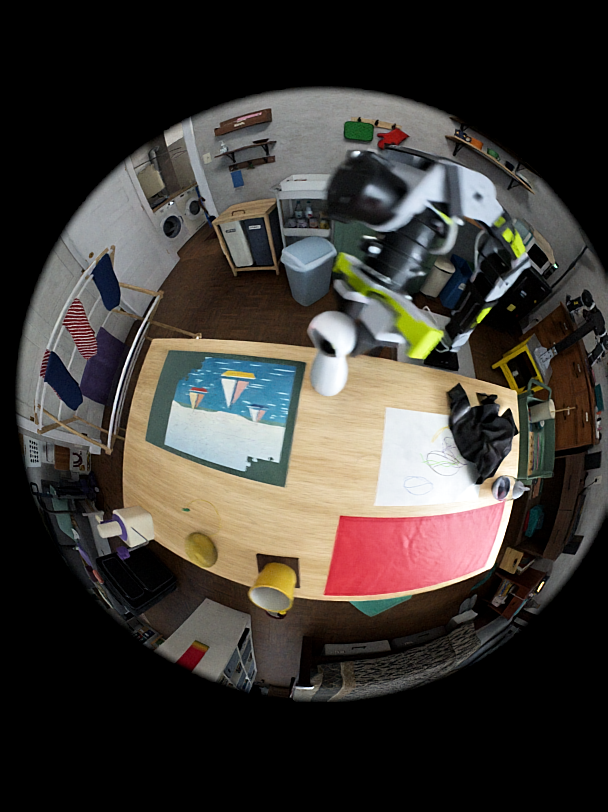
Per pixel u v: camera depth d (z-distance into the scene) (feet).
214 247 5.401
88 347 0.878
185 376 1.336
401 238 0.408
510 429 1.012
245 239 3.613
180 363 1.367
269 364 1.358
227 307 4.444
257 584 0.686
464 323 1.202
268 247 3.863
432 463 1.200
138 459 1.141
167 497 1.079
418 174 0.201
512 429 0.998
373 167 0.189
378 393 1.335
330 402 1.314
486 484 1.135
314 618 2.366
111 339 1.921
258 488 1.151
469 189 0.172
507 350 4.332
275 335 4.193
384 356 4.090
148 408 1.271
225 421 1.243
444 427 1.270
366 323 0.617
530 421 1.388
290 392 1.305
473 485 1.139
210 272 4.917
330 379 1.018
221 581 2.595
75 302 0.486
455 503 1.110
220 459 1.172
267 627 2.146
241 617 2.053
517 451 1.198
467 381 1.376
